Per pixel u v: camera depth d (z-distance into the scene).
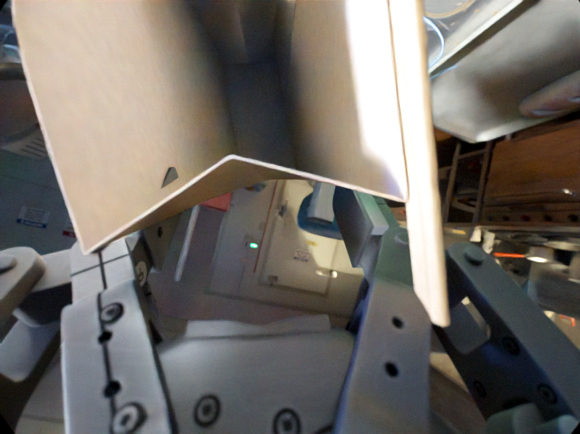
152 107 0.090
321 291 3.368
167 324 2.659
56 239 2.626
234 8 0.198
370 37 0.051
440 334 0.074
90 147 0.054
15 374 0.056
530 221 1.679
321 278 3.374
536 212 1.660
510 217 1.802
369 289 0.059
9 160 2.546
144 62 0.091
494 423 0.052
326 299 3.382
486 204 1.988
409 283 0.061
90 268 0.057
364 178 0.071
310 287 3.330
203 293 2.981
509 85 0.534
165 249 0.089
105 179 0.057
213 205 0.803
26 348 0.061
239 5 0.196
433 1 0.406
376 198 0.096
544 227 1.556
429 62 0.528
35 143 0.935
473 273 0.065
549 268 1.998
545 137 1.718
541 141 1.735
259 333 0.051
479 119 0.670
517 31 0.419
